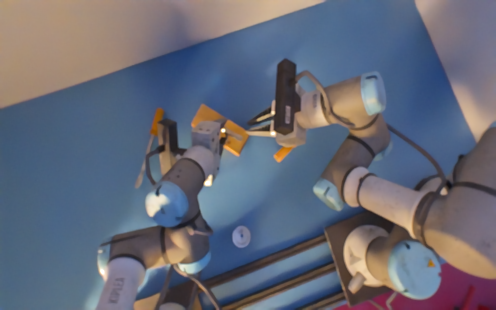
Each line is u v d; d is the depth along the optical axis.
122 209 0.733
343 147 0.509
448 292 1.439
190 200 0.428
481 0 0.661
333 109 0.479
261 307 0.695
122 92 0.790
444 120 0.784
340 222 0.707
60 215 0.729
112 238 0.462
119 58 0.757
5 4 0.521
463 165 0.374
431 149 0.769
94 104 0.783
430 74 0.807
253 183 0.749
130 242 0.451
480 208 0.305
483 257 0.291
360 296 0.677
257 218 0.733
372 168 0.758
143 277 0.440
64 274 0.704
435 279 0.490
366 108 0.448
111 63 0.764
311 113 0.505
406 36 0.828
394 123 0.781
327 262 0.715
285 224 0.731
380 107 0.443
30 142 0.762
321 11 0.840
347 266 0.688
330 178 0.489
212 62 0.808
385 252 0.534
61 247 0.716
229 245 0.720
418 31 0.831
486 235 0.294
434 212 0.338
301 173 0.754
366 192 0.432
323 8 0.842
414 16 0.839
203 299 0.697
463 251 0.301
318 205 0.740
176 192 0.402
